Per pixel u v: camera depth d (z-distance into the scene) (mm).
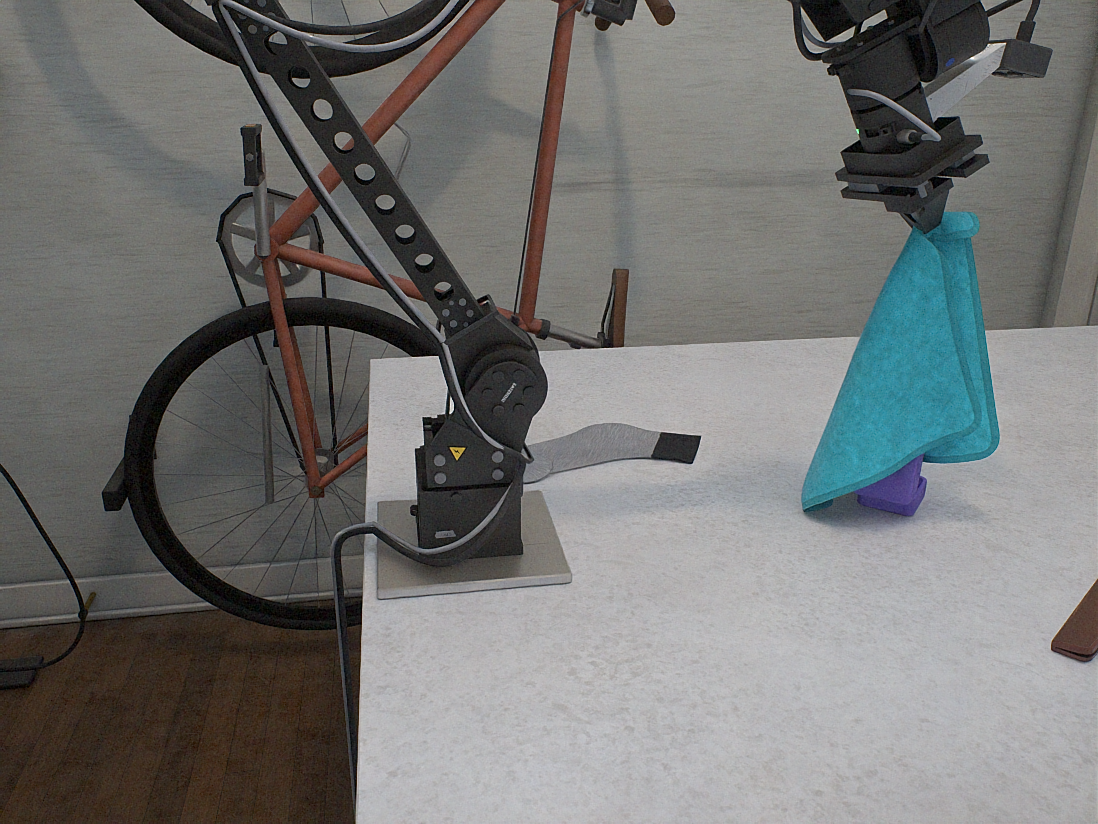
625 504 920
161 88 1682
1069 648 687
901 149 750
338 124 683
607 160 1869
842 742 604
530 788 565
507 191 1856
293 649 1911
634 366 1323
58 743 1648
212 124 1718
